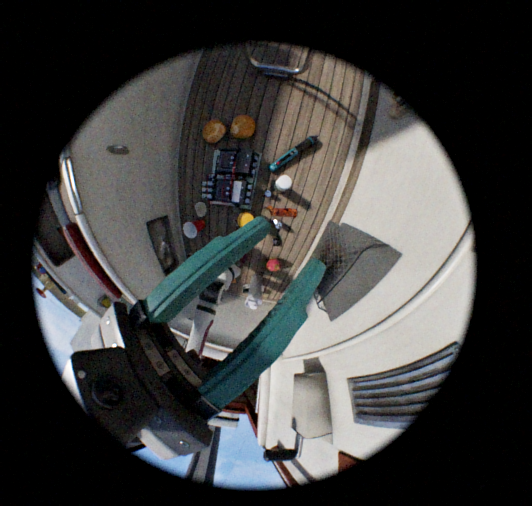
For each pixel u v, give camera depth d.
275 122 0.175
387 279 0.124
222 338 0.525
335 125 0.127
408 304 0.064
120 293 0.246
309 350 0.310
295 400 0.164
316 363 0.244
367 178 0.159
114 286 0.217
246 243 0.062
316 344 0.291
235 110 0.145
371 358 0.096
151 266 0.360
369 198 0.171
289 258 0.546
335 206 0.342
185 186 0.352
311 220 0.406
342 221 0.301
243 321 0.651
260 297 0.506
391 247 0.118
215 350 0.599
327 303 0.314
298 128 0.177
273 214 0.417
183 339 0.585
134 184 0.163
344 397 0.089
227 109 0.139
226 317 0.647
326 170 0.261
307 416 0.093
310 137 0.178
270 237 0.486
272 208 0.398
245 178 0.331
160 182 0.265
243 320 0.657
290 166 0.283
